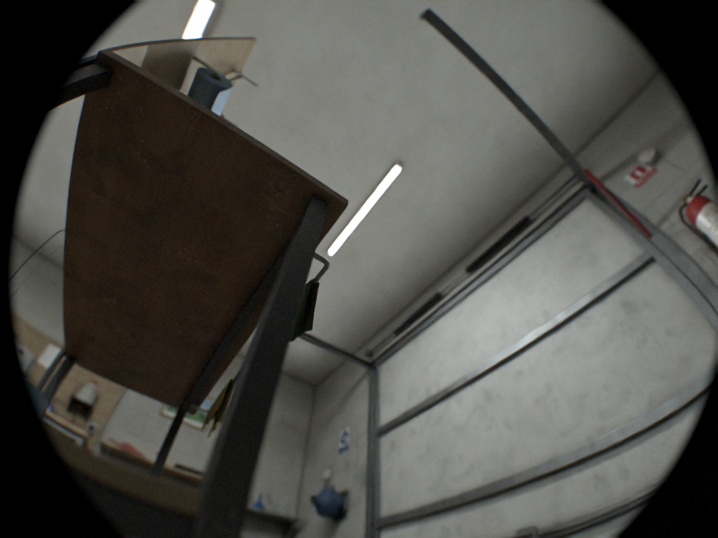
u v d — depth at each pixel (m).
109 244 0.789
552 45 1.664
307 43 1.716
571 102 1.860
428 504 1.718
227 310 0.933
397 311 3.062
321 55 1.758
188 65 0.895
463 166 2.164
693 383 0.977
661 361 1.134
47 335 2.366
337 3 1.586
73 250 0.802
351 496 2.293
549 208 2.068
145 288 0.886
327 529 2.308
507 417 1.634
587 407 1.313
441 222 2.443
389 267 2.727
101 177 0.669
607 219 1.678
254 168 0.661
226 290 0.882
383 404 2.632
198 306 0.926
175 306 0.929
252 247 0.789
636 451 1.050
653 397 1.097
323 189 0.691
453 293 2.518
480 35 1.664
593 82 1.770
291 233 0.761
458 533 1.492
